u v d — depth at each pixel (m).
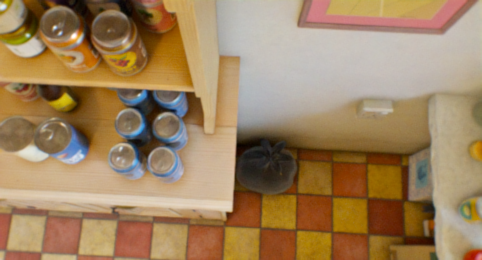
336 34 0.896
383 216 1.876
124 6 0.678
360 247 1.845
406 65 1.024
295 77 1.136
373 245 1.847
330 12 0.806
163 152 0.855
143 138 0.909
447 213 1.115
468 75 1.060
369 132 1.621
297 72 1.103
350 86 1.177
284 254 1.837
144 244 1.848
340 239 1.853
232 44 0.969
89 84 0.718
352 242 1.850
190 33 0.513
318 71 1.089
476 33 0.859
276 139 1.811
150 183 0.953
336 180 1.915
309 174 1.921
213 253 1.839
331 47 0.955
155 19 0.670
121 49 0.612
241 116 1.513
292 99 1.308
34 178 0.956
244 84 1.208
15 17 0.613
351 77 1.115
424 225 1.859
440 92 1.181
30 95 0.964
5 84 0.882
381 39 0.906
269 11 0.823
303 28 0.880
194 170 0.960
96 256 1.839
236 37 0.935
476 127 1.170
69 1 0.662
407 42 0.912
